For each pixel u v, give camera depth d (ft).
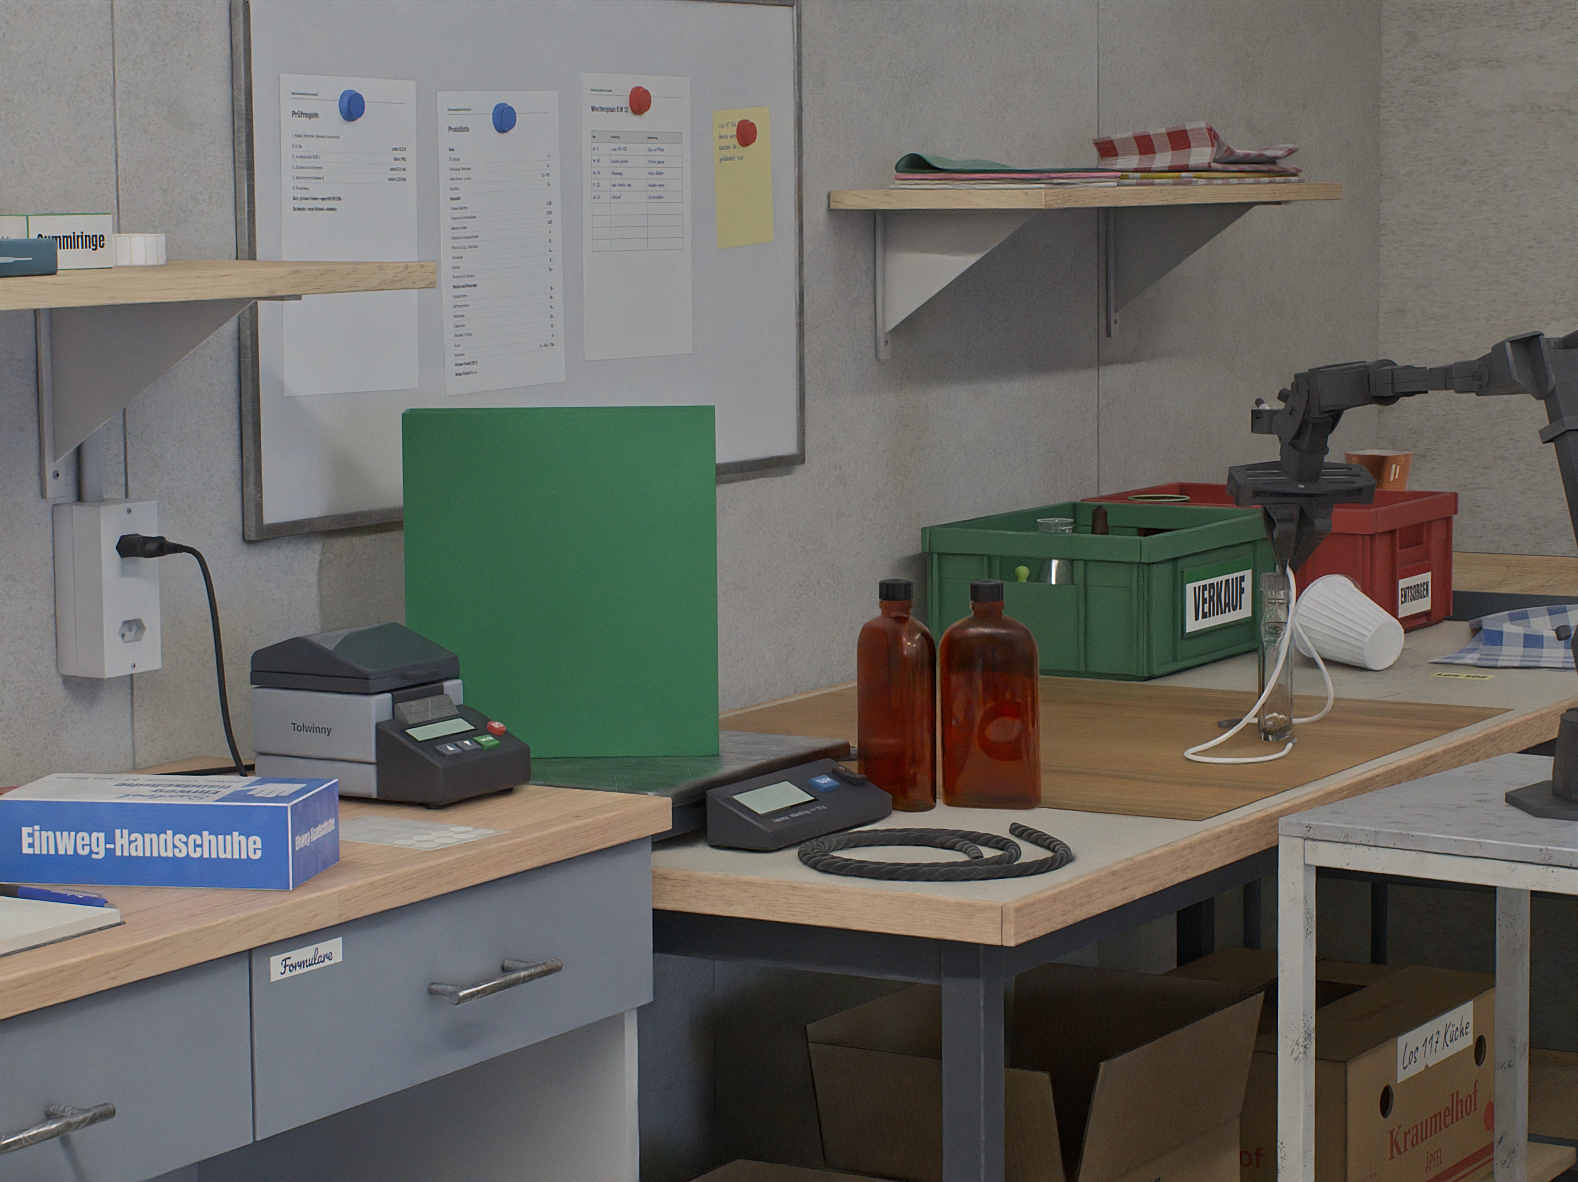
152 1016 8.884
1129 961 17.223
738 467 14.038
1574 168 18.802
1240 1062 13.867
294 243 11.762
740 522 14.169
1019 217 14.627
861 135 14.802
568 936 10.356
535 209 12.863
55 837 9.444
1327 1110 14.672
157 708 11.375
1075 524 16.131
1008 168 14.970
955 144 15.457
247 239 11.552
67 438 10.857
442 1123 11.094
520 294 12.811
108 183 11.079
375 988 9.619
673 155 13.581
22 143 10.762
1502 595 16.856
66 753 11.039
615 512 11.554
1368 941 19.660
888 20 14.941
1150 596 14.635
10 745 10.836
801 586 14.573
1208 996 14.083
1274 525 13.038
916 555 15.340
